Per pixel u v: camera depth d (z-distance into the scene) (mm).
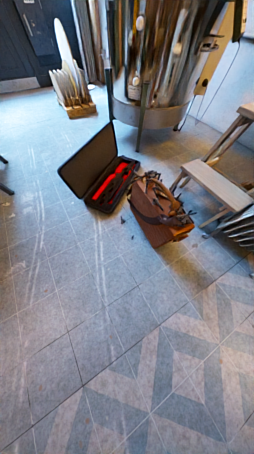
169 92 734
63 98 1260
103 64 1778
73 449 374
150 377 447
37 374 447
